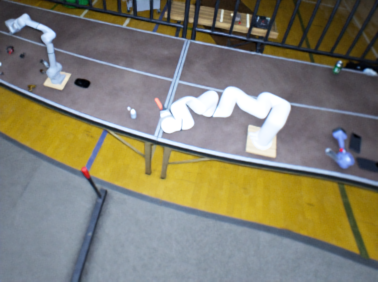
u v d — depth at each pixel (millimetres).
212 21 2043
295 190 1705
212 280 1266
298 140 1352
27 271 1281
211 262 1342
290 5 4153
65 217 1567
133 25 3659
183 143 1395
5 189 1690
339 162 1146
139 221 1576
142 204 1690
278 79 1790
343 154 1172
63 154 2030
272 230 1480
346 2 4284
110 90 1729
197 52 2060
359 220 1495
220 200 1702
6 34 2212
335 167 1177
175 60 1984
